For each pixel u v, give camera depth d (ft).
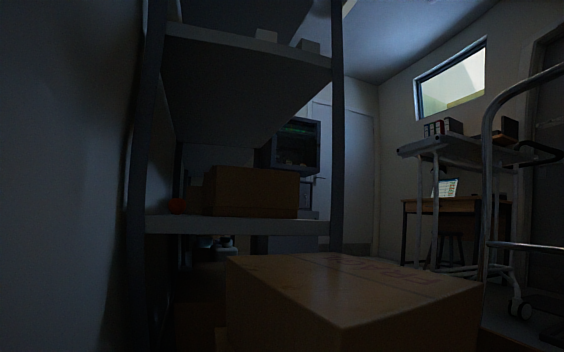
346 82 10.807
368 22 7.175
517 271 5.733
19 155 0.509
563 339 1.855
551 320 3.798
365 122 11.205
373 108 11.369
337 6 1.691
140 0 1.248
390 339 0.373
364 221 11.292
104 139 0.960
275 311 0.512
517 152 3.570
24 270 0.530
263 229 1.556
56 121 0.620
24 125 0.521
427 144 3.354
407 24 7.084
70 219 0.720
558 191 5.308
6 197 0.482
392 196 10.784
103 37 0.858
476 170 4.215
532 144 3.964
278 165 8.358
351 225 11.048
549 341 1.883
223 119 2.793
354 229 11.111
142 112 1.267
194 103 2.319
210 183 1.771
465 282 0.554
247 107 2.462
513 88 1.545
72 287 0.733
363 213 11.259
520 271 5.698
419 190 3.810
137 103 1.253
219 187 1.714
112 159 1.087
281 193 1.898
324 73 1.764
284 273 0.660
